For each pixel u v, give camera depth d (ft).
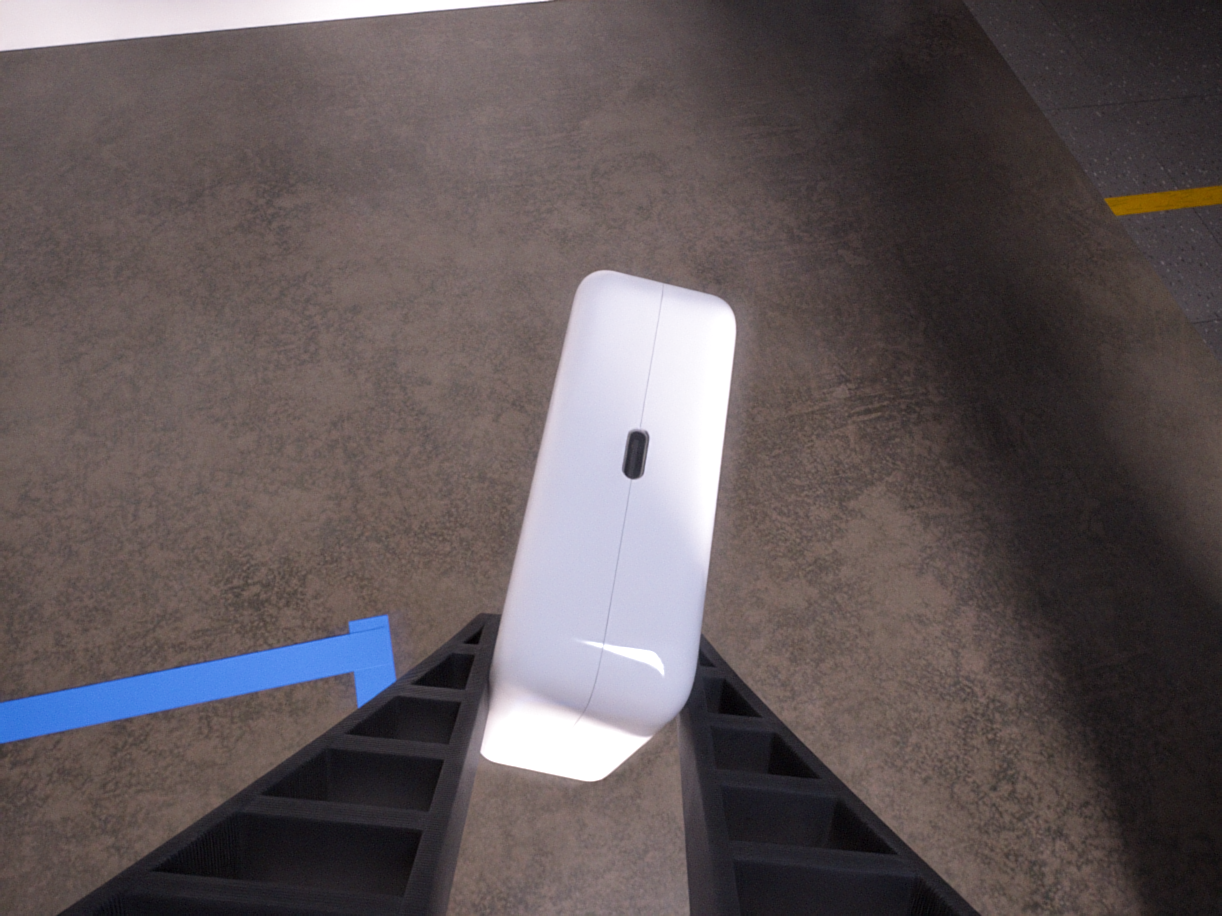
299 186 1.998
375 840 0.352
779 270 1.969
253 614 1.508
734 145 2.158
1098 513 1.716
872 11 2.465
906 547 1.652
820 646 1.547
